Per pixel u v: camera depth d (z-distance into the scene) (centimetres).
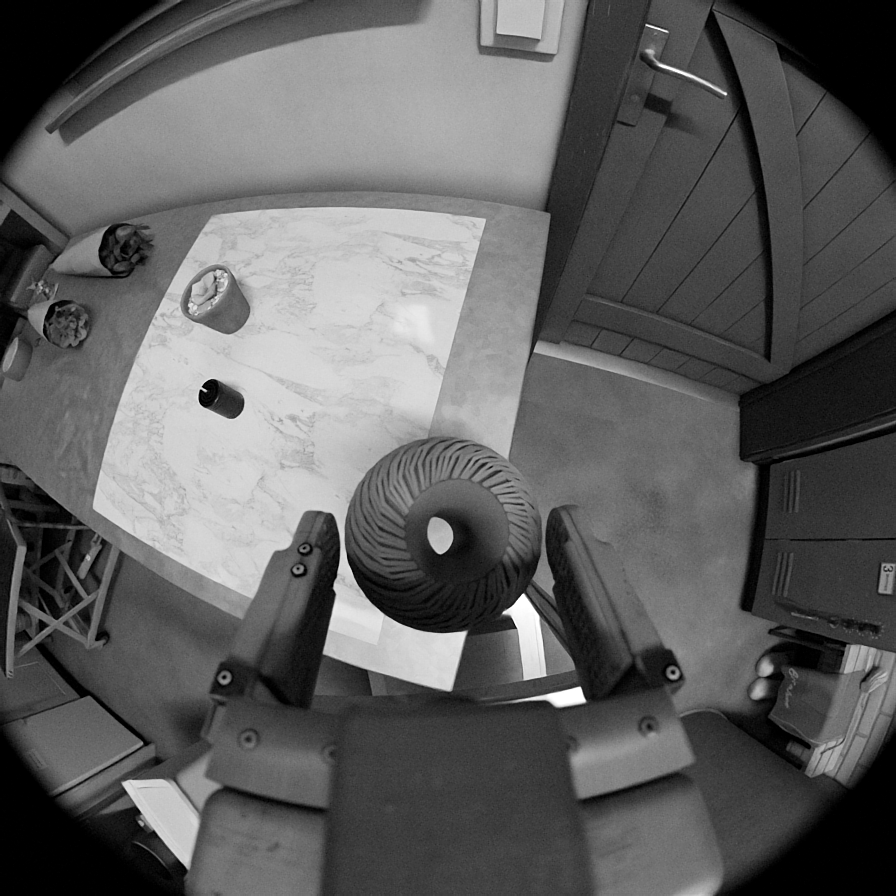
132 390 40.2
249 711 5.2
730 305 77.0
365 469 36.0
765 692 89.1
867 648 55.0
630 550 112.4
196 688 107.5
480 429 36.4
